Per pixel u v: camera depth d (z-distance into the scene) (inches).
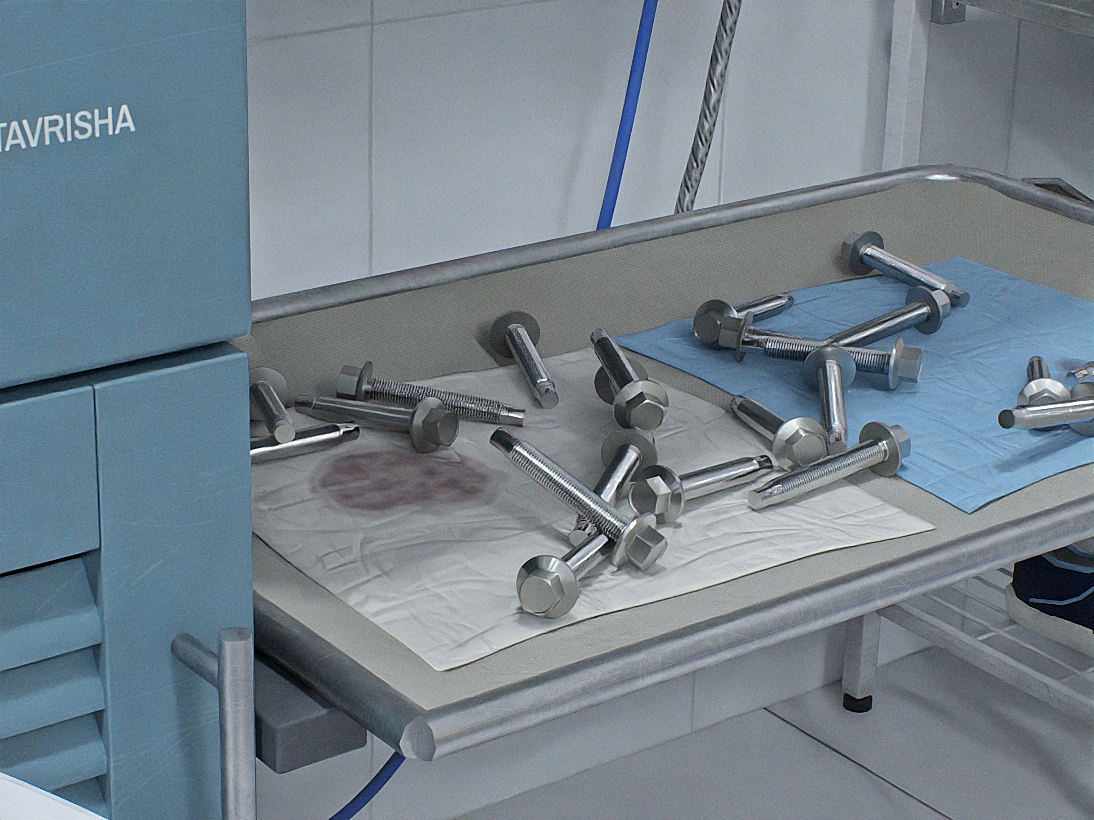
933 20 73.44
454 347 52.71
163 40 32.36
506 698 36.17
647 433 46.82
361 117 63.49
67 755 35.17
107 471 33.88
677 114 69.87
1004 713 79.88
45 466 33.27
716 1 69.46
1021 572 76.58
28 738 34.93
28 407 32.84
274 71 61.51
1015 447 48.86
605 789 74.82
